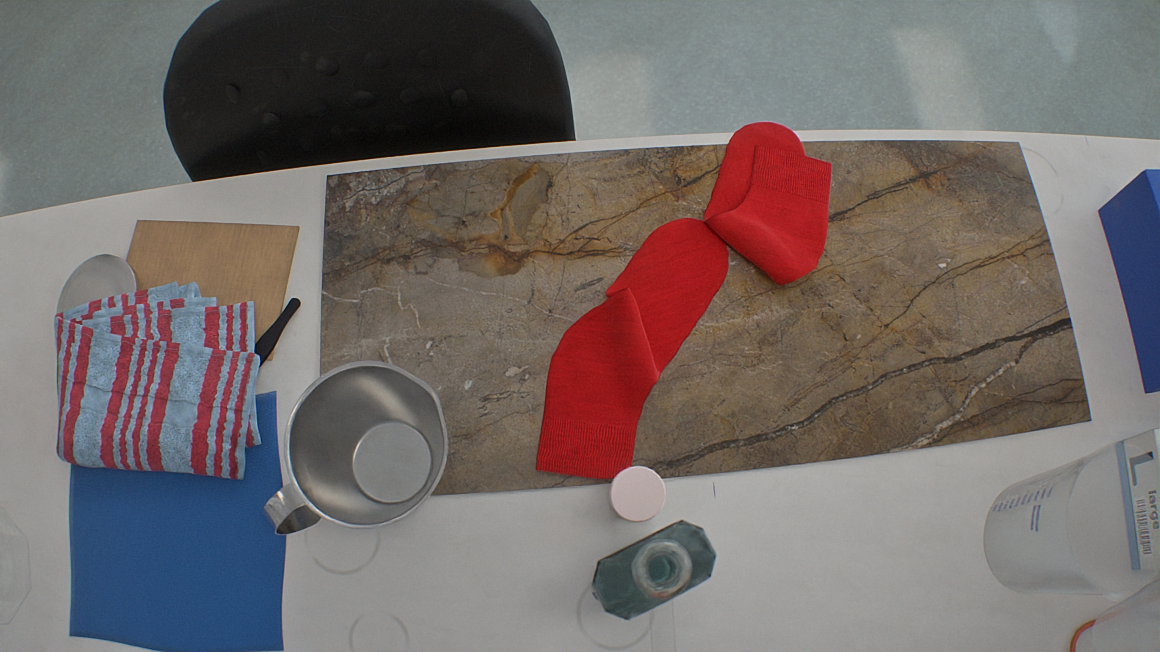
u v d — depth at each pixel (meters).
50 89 1.866
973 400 0.629
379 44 0.651
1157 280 0.595
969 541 0.593
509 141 0.760
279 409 0.644
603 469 0.618
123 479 0.625
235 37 0.614
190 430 0.607
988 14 1.867
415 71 0.680
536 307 0.664
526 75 0.666
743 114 1.758
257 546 0.607
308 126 0.729
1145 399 0.623
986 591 0.579
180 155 0.698
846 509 0.607
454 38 0.643
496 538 0.608
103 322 0.625
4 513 0.615
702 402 0.636
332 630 0.586
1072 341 0.642
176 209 0.707
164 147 1.778
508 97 0.697
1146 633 0.553
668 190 0.695
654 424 0.631
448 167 0.708
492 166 0.707
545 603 0.591
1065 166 0.703
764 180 0.692
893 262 0.670
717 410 0.633
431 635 0.585
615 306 0.640
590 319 0.655
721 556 0.599
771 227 0.674
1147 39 1.861
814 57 1.809
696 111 1.762
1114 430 0.616
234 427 0.613
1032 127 1.748
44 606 0.588
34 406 0.648
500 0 0.610
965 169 0.699
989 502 0.602
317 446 0.579
